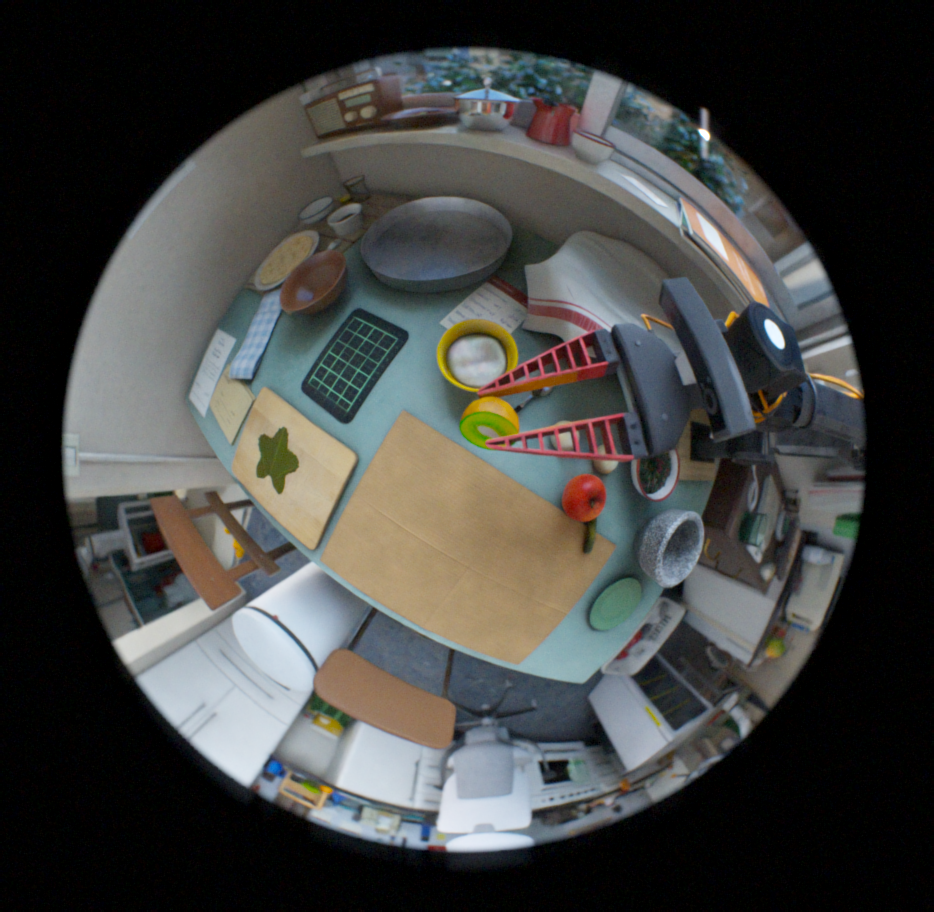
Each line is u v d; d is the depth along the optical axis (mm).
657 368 145
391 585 333
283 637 396
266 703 485
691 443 328
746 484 294
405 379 349
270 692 581
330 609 638
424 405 347
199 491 1078
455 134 135
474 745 564
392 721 275
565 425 179
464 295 354
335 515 341
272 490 326
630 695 693
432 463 340
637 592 323
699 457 325
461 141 148
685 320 101
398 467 340
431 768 548
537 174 234
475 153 224
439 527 337
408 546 336
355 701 282
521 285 356
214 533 1068
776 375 58
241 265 325
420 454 341
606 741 663
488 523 337
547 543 336
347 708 254
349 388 345
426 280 314
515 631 330
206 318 323
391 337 349
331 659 352
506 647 329
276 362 350
